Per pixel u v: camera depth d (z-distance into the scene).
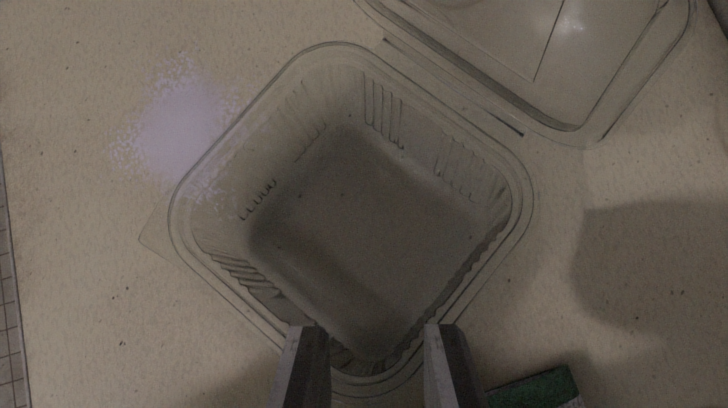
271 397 0.112
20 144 0.373
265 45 0.374
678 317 0.309
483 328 0.317
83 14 0.394
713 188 0.325
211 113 0.365
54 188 0.363
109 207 0.356
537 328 0.315
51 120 0.375
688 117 0.336
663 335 0.308
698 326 0.307
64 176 0.365
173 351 0.330
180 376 0.327
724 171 0.326
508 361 0.312
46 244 0.354
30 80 0.384
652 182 0.329
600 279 0.318
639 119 0.339
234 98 0.367
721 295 0.310
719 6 0.351
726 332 0.305
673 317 0.310
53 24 0.394
